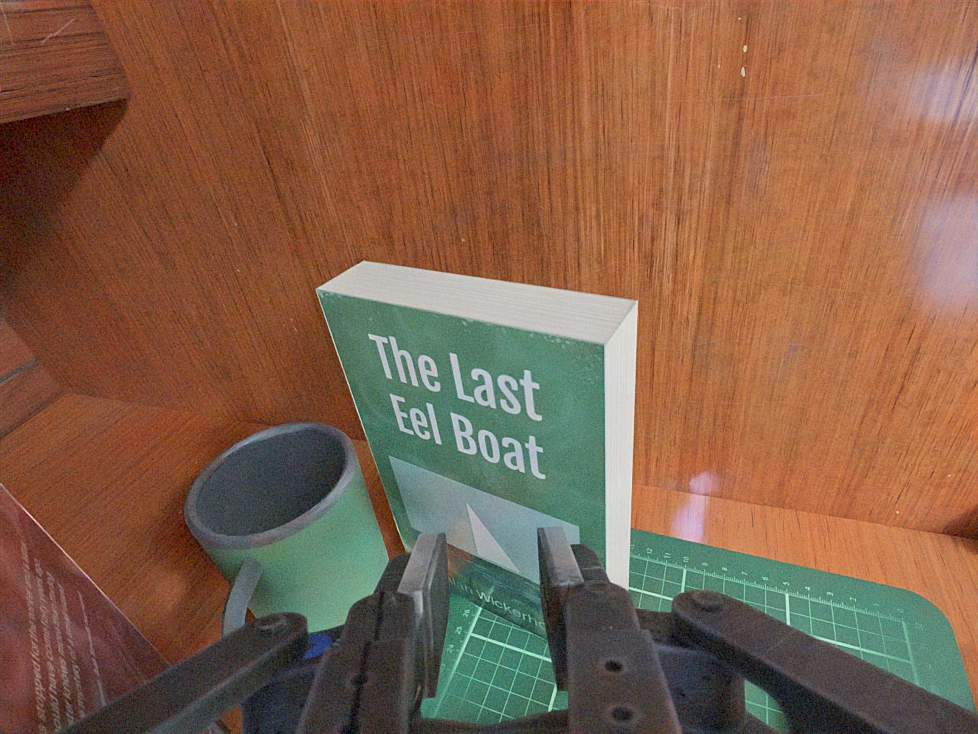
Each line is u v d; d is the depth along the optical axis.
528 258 0.283
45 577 0.154
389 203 0.292
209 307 0.391
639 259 0.263
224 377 0.435
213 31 0.268
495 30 0.227
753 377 0.279
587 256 0.271
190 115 0.302
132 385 0.490
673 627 0.094
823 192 0.221
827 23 0.191
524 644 0.269
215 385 0.446
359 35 0.246
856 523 0.307
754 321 0.262
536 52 0.226
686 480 0.335
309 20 0.250
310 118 0.278
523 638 0.271
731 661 0.082
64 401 0.525
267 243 0.337
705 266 0.254
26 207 0.395
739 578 0.284
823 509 0.313
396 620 0.093
